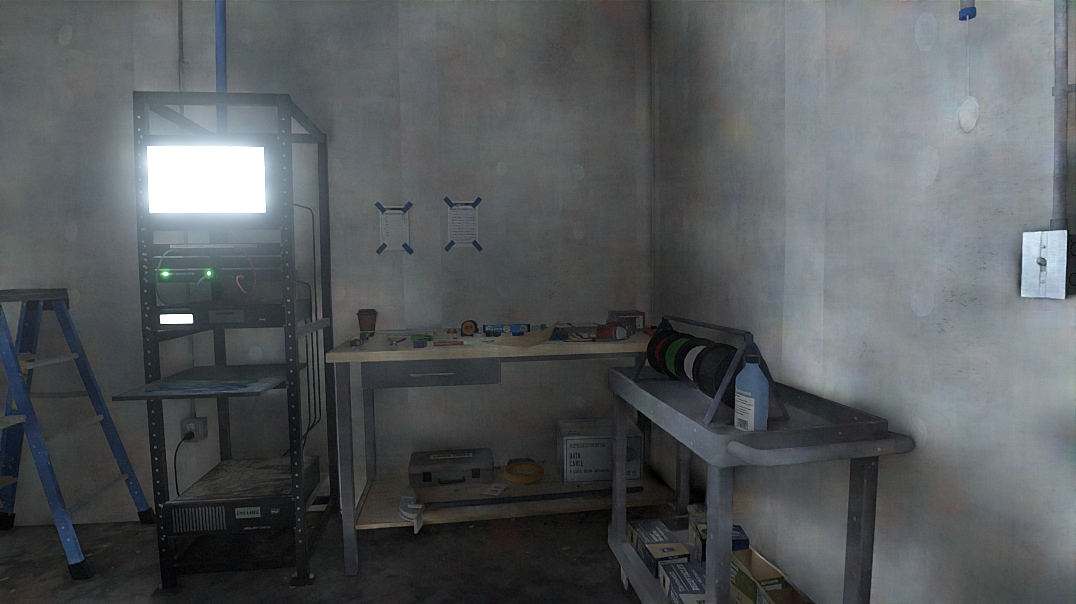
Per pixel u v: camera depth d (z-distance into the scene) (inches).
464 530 90.84
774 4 63.51
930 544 43.18
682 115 90.90
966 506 39.93
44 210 87.70
